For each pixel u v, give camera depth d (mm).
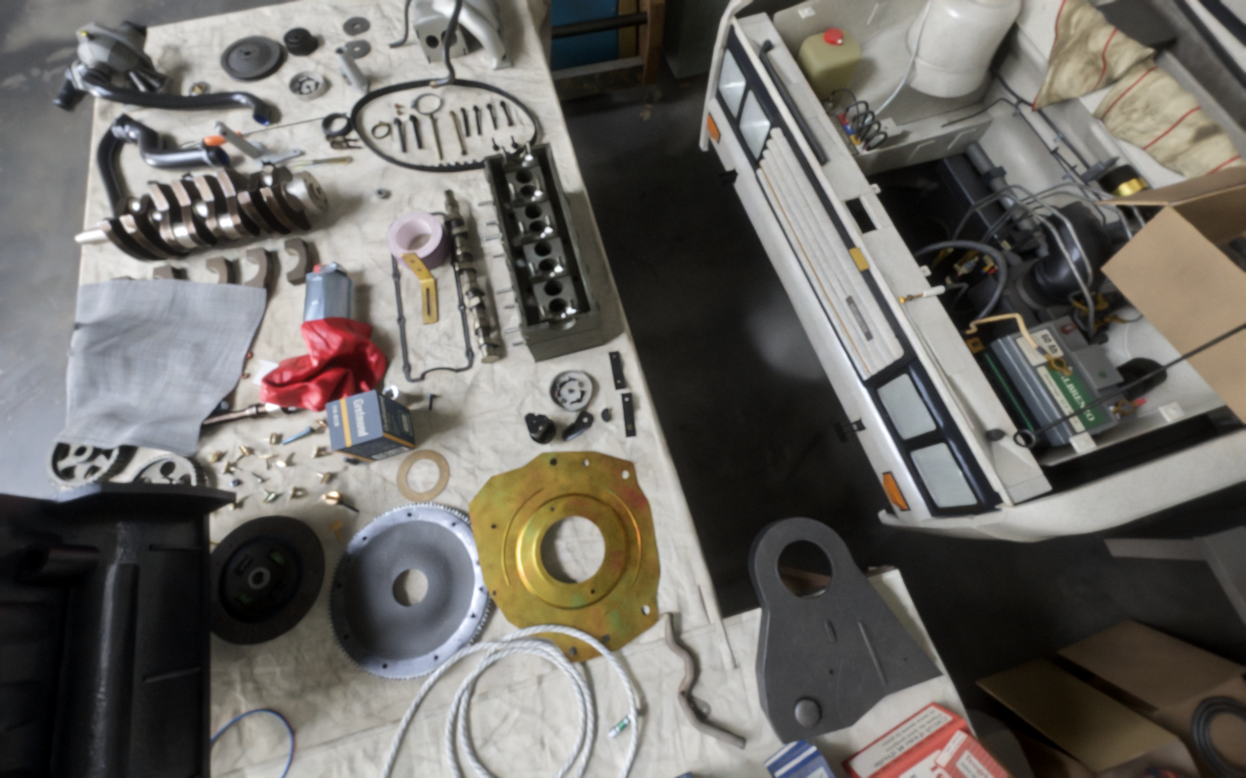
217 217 913
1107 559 1538
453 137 1084
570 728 727
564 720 730
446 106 1113
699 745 721
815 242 1161
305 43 1141
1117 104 1092
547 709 734
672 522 822
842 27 1310
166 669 624
